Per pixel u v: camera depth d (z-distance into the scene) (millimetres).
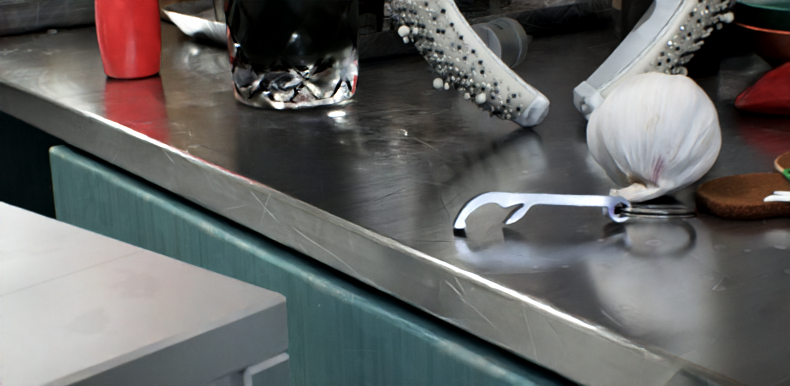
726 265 435
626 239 463
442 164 565
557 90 701
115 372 303
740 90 690
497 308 424
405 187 533
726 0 608
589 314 397
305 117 656
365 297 489
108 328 321
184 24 866
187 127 642
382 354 480
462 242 465
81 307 335
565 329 399
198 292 343
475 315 435
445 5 585
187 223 594
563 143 594
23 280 356
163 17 962
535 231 474
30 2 918
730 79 717
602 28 885
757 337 377
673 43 602
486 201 471
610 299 408
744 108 630
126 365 305
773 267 432
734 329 383
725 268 432
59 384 293
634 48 615
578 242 461
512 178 541
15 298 343
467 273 436
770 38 702
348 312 494
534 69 757
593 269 435
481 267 439
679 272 430
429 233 475
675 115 479
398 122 641
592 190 522
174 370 316
